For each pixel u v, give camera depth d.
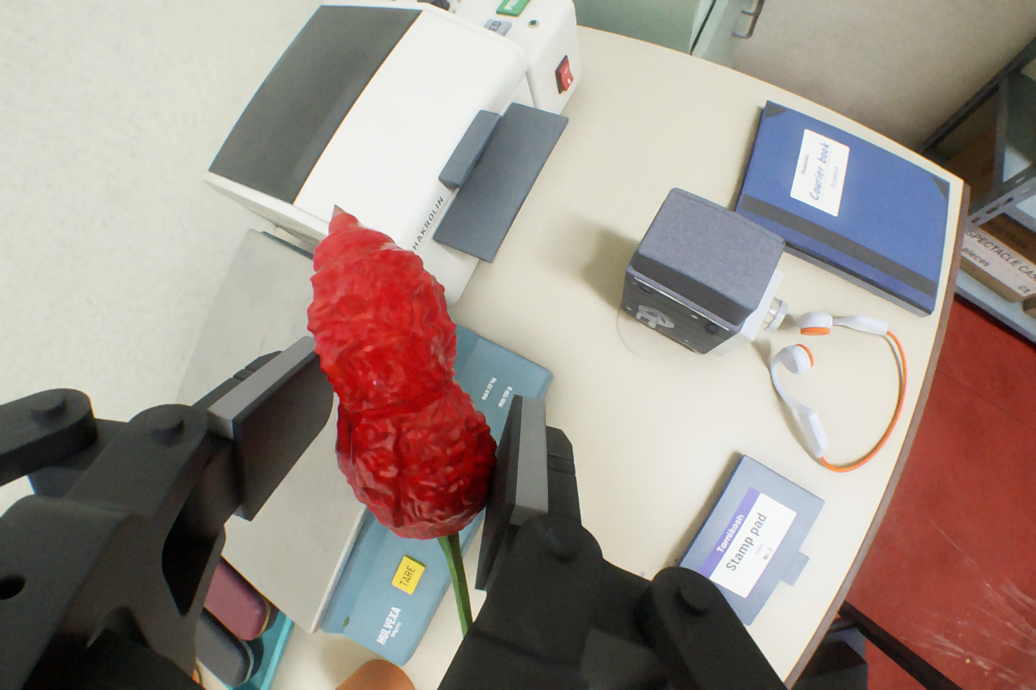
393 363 0.067
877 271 0.299
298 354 0.077
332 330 0.065
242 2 0.278
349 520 0.297
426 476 0.072
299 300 0.331
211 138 0.326
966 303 0.969
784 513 0.291
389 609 0.317
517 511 0.059
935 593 0.878
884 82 0.879
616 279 0.356
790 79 1.074
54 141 0.202
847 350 0.311
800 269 0.328
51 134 0.198
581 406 0.347
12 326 0.220
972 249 0.805
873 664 0.886
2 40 0.145
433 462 0.072
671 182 0.359
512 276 0.373
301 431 0.080
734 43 0.804
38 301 0.234
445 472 0.073
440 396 0.076
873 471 0.293
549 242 0.371
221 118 0.325
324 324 0.065
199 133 0.312
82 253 0.257
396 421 0.071
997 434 0.899
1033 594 0.794
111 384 0.325
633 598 0.052
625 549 0.325
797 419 0.313
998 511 0.866
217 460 0.052
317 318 0.065
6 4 0.137
